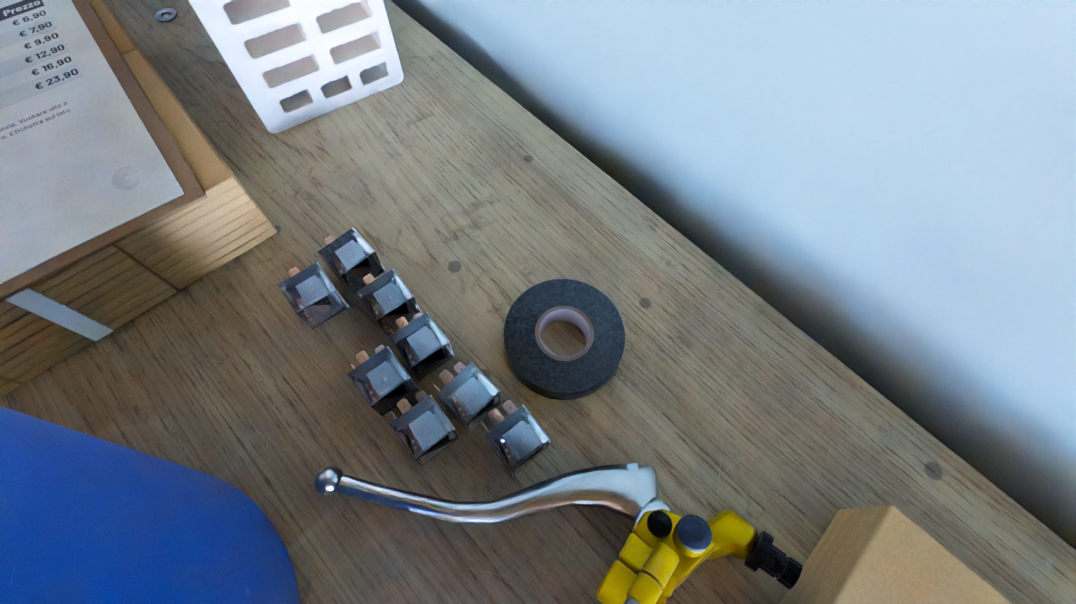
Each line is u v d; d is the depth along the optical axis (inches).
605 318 12.75
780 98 10.98
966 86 8.37
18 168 11.92
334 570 10.82
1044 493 12.44
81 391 12.32
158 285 12.97
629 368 12.98
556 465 11.89
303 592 10.63
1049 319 9.74
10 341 11.34
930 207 10.07
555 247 14.50
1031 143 8.21
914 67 8.75
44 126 12.49
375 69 16.81
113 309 12.56
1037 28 7.30
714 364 13.10
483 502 10.86
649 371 12.96
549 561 11.01
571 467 11.88
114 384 12.42
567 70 15.69
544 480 11.74
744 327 13.58
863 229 11.51
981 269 10.10
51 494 5.48
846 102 9.99
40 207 11.46
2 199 11.53
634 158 15.99
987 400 11.95
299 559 10.89
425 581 10.78
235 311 13.35
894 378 13.71
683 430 12.33
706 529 9.72
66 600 4.92
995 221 9.35
